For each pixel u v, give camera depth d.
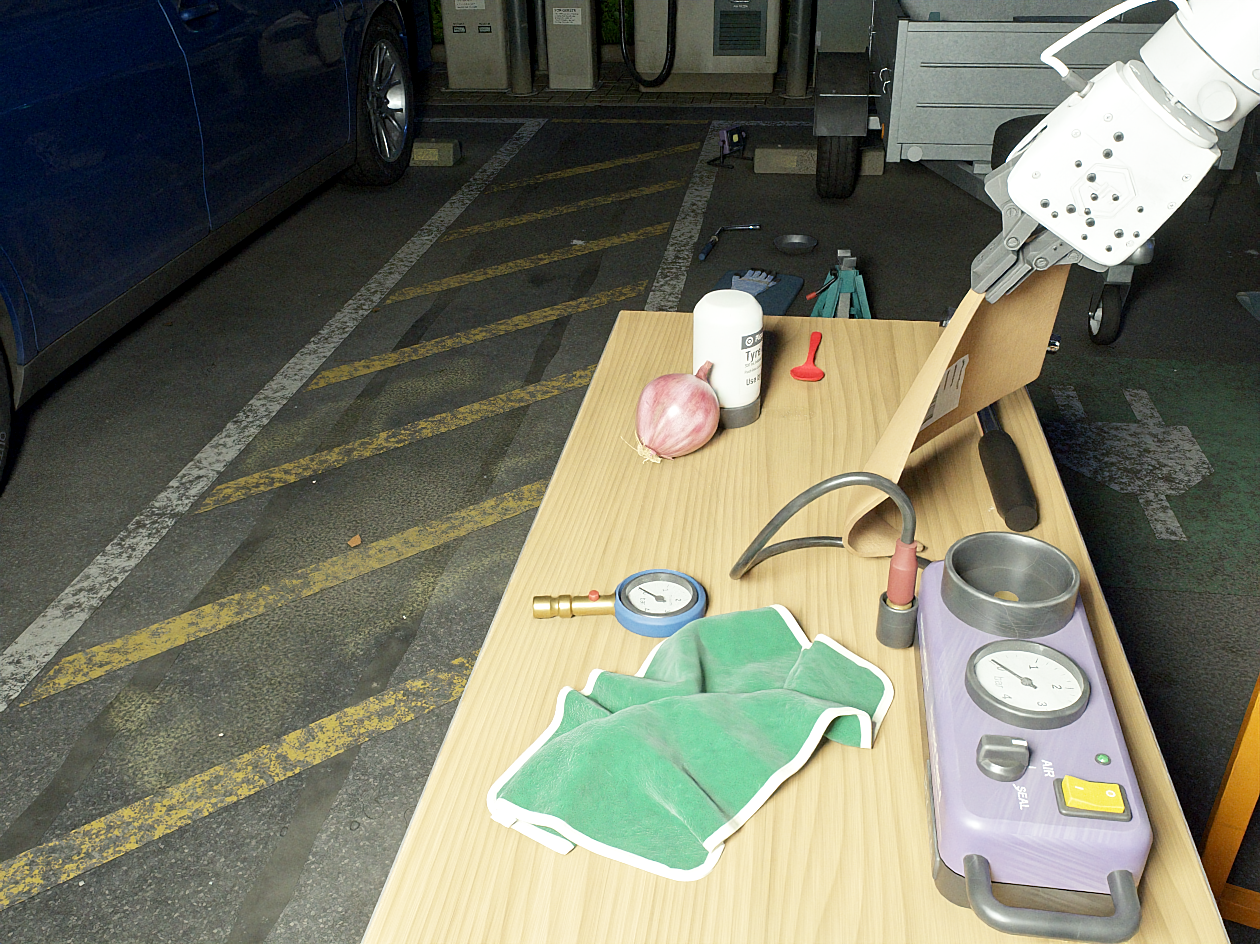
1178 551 2.208
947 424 0.973
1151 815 0.653
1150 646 1.957
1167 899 0.602
